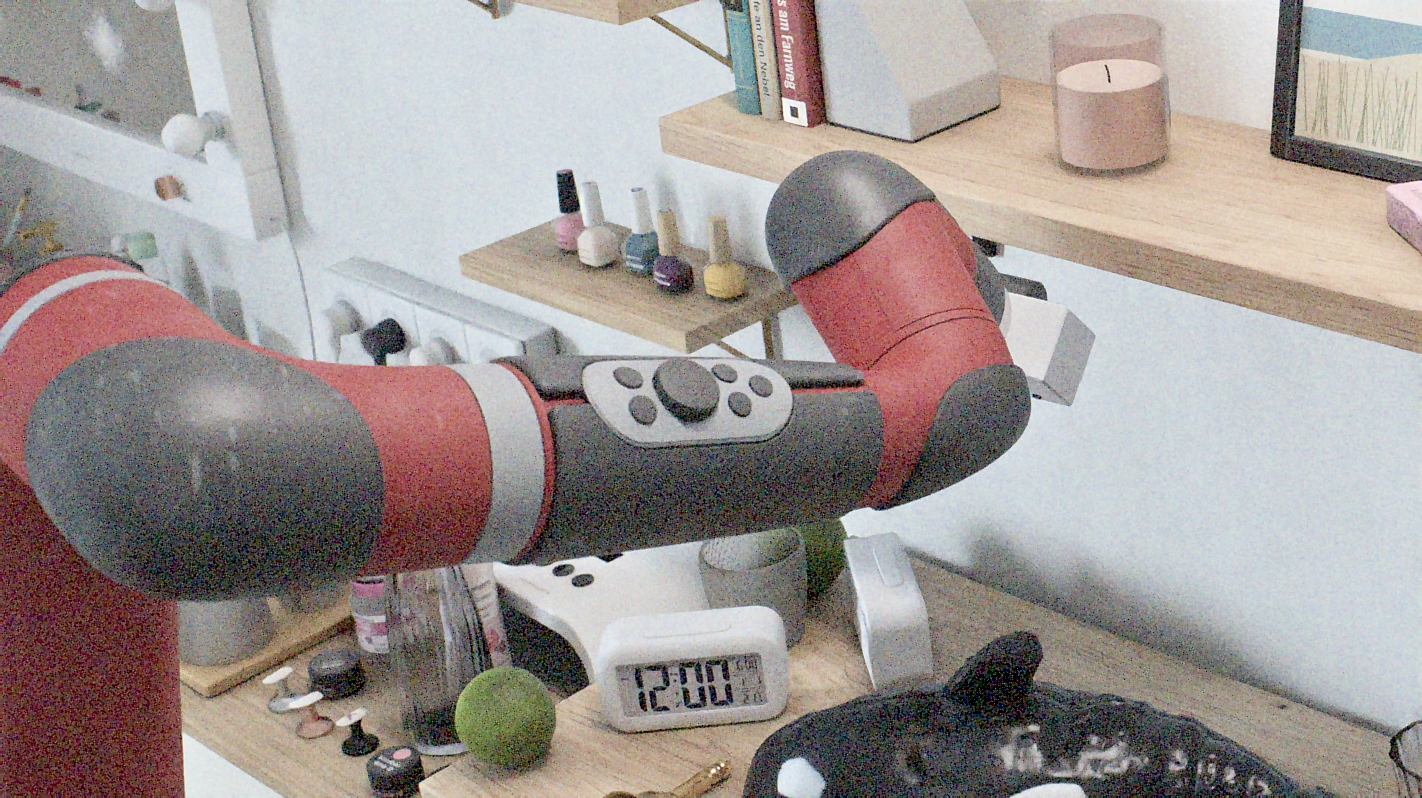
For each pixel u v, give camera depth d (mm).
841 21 1516
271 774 1756
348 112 2223
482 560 951
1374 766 1576
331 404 882
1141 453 1698
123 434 834
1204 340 1623
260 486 850
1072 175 1451
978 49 1562
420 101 2136
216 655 1878
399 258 2252
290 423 865
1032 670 1485
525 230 1991
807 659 1724
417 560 920
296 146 2308
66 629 979
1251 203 1395
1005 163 1475
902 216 1204
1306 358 1571
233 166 2312
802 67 1539
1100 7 1580
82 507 834
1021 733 1476
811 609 1794
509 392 950
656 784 1573
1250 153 1480
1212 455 1655
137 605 1005
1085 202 1405
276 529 856
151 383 849
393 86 2157
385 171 2215
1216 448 1650
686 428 1001
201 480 837
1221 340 1613
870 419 1083
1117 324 1670
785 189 1208
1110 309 1669
